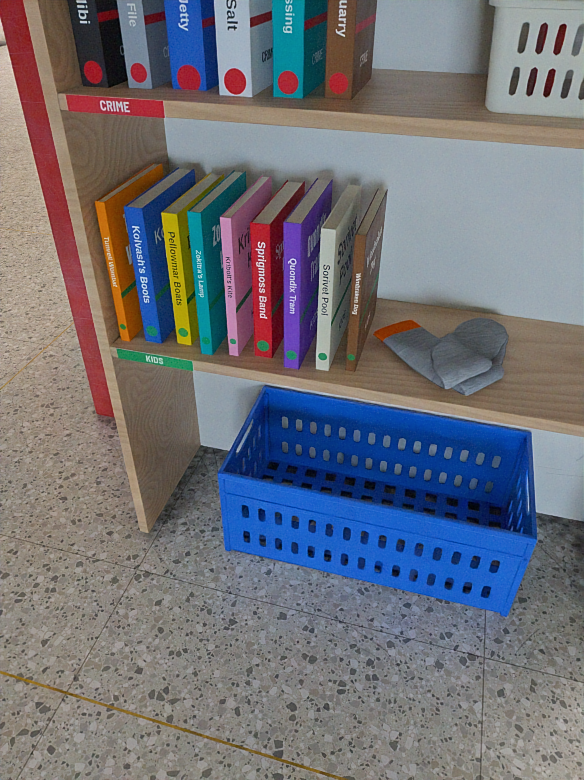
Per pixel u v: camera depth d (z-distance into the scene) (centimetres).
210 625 99.1
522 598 103.2
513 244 89.5
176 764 82.5
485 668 93.4
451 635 97.8
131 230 79.3
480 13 74.1
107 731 85.9
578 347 88.8
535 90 58.5
